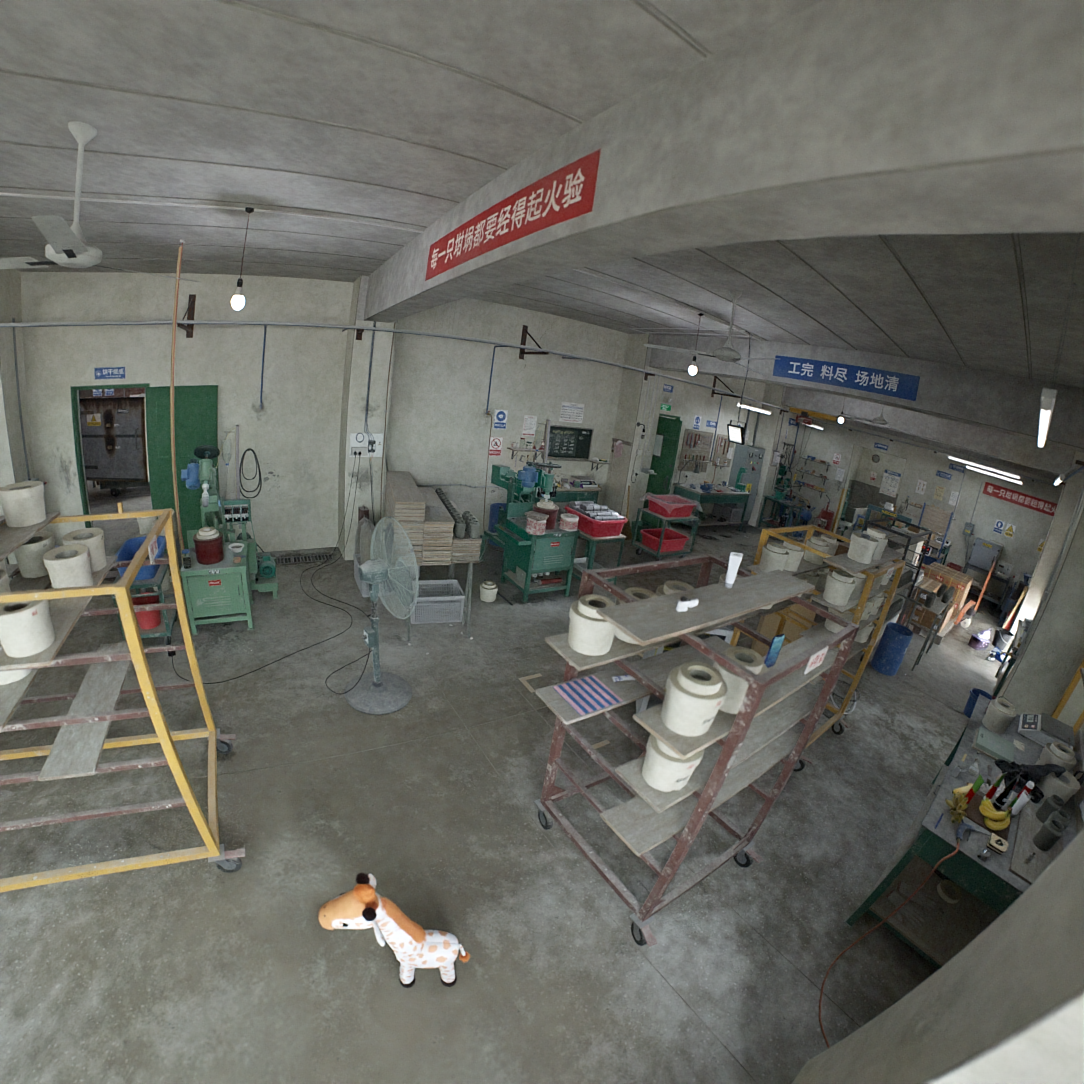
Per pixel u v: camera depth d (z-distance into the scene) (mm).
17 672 1087
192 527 4433
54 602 1235
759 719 1752
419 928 1266
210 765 1934
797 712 1805
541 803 2243
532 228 1643
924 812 2080
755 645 4118
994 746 1774
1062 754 1497
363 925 1116
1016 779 1336
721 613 1554
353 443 4871
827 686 1688
